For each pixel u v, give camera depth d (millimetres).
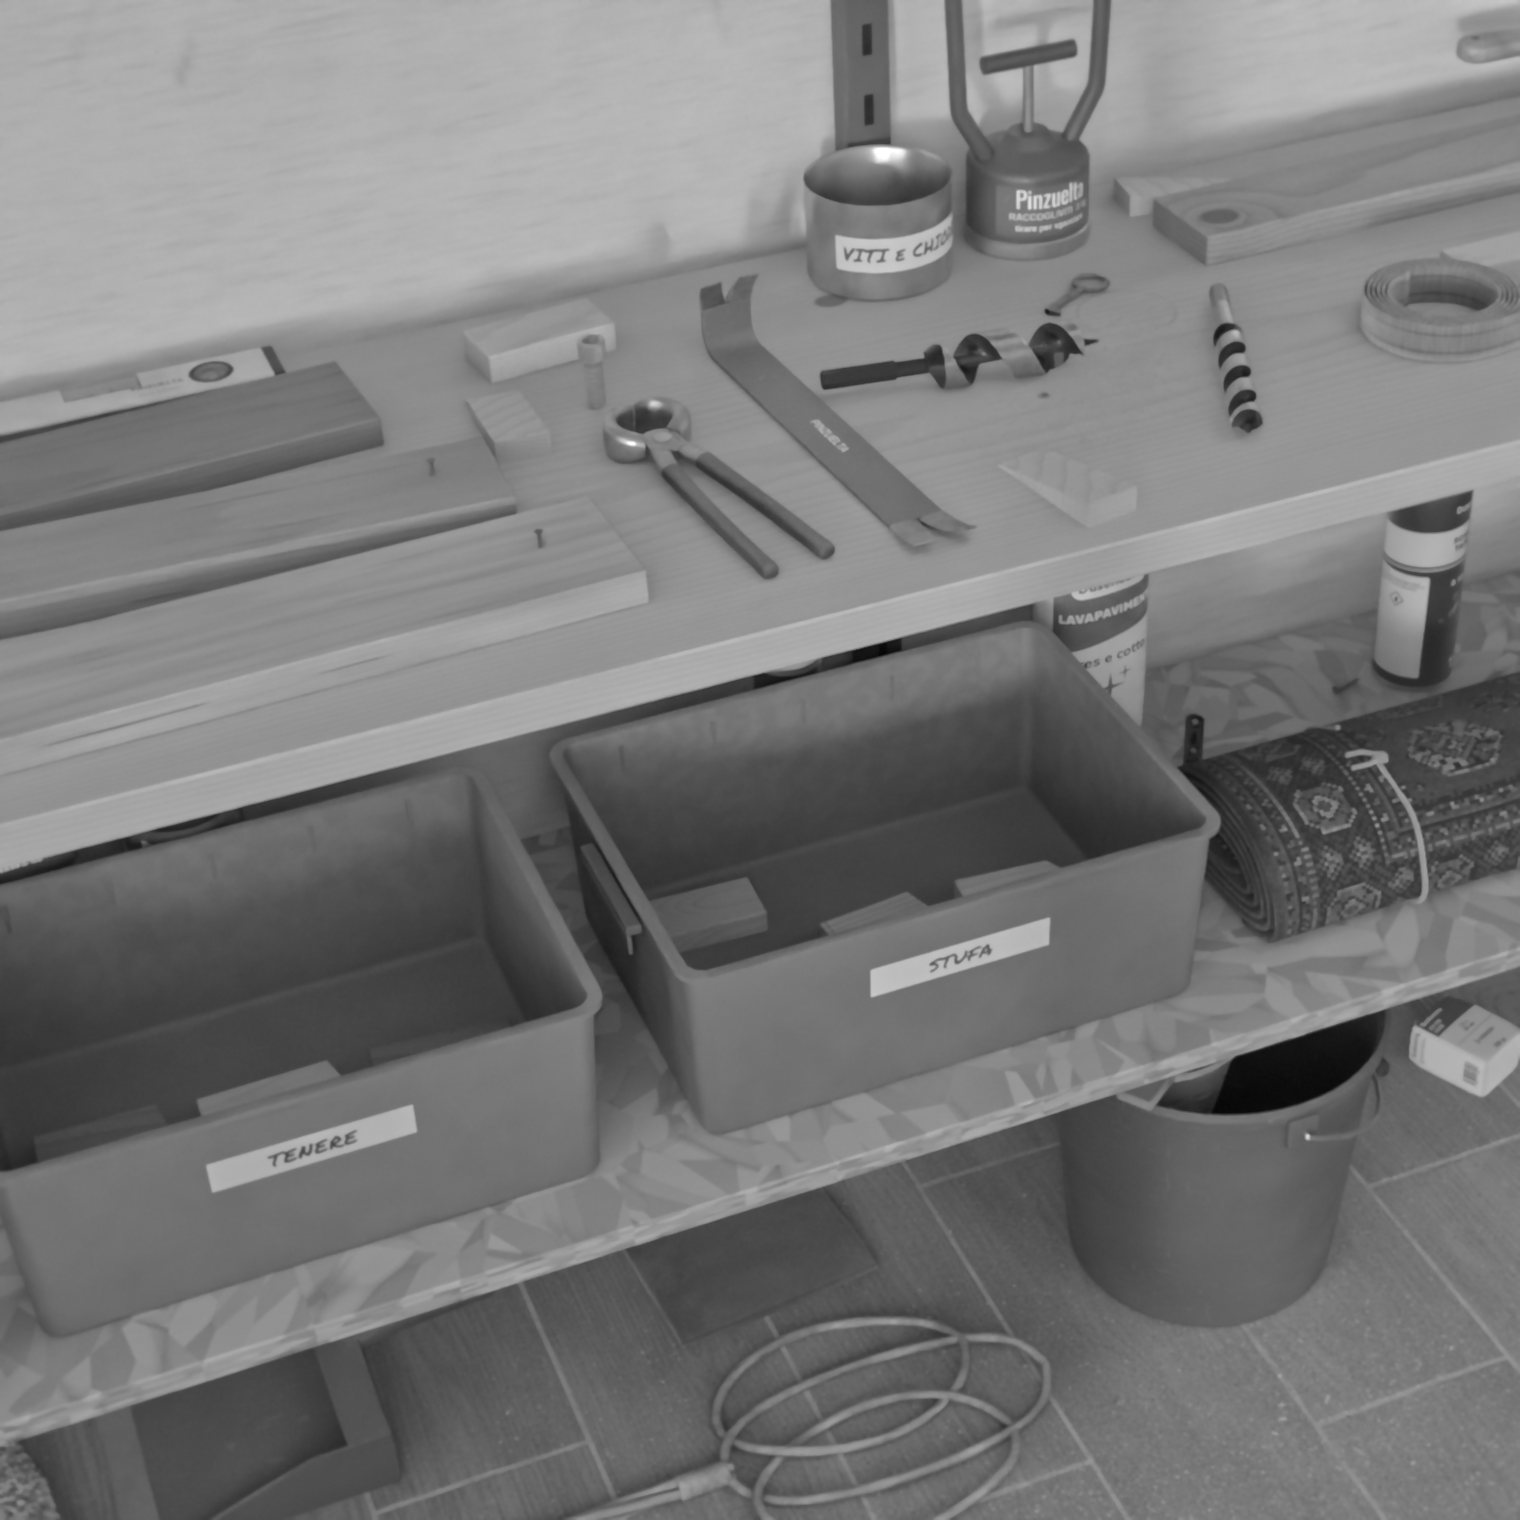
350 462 1676
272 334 1816
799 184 1904
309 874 1895
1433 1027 2389
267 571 1556
